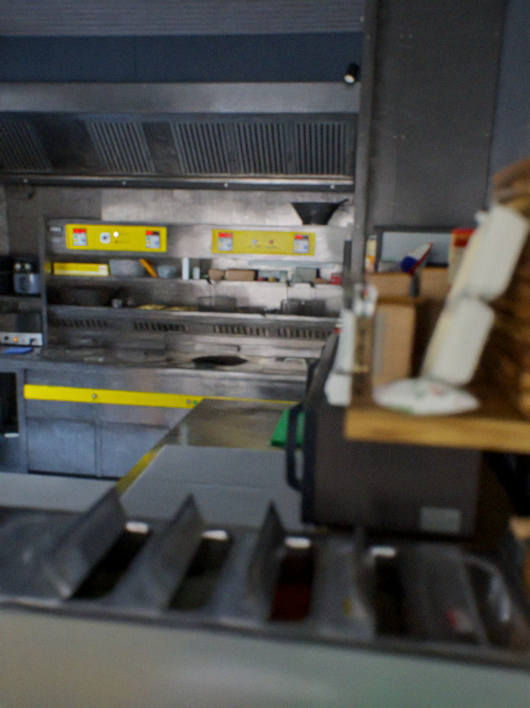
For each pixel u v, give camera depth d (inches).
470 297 40.43
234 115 173.25
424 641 39.98
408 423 41.37
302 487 56.50
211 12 132.10
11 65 155.03
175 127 180.05
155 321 186.02
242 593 44.91
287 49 145.08
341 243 173.66
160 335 190.77
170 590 43.78
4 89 155.88
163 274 201.50
